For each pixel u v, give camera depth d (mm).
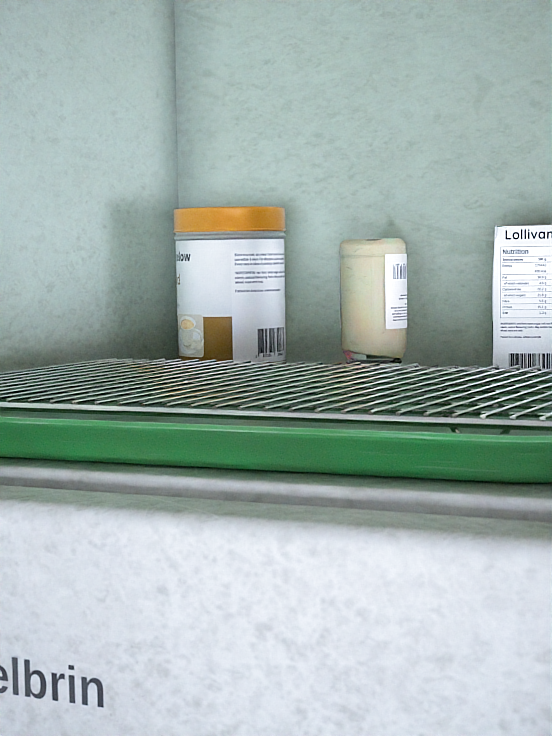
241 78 1256
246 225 1096
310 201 1236
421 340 1202
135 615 578
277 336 1121
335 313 1234
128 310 1225
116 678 584
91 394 740
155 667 575
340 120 1219
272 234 1110
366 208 1214
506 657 511
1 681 610
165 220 1274
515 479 602
